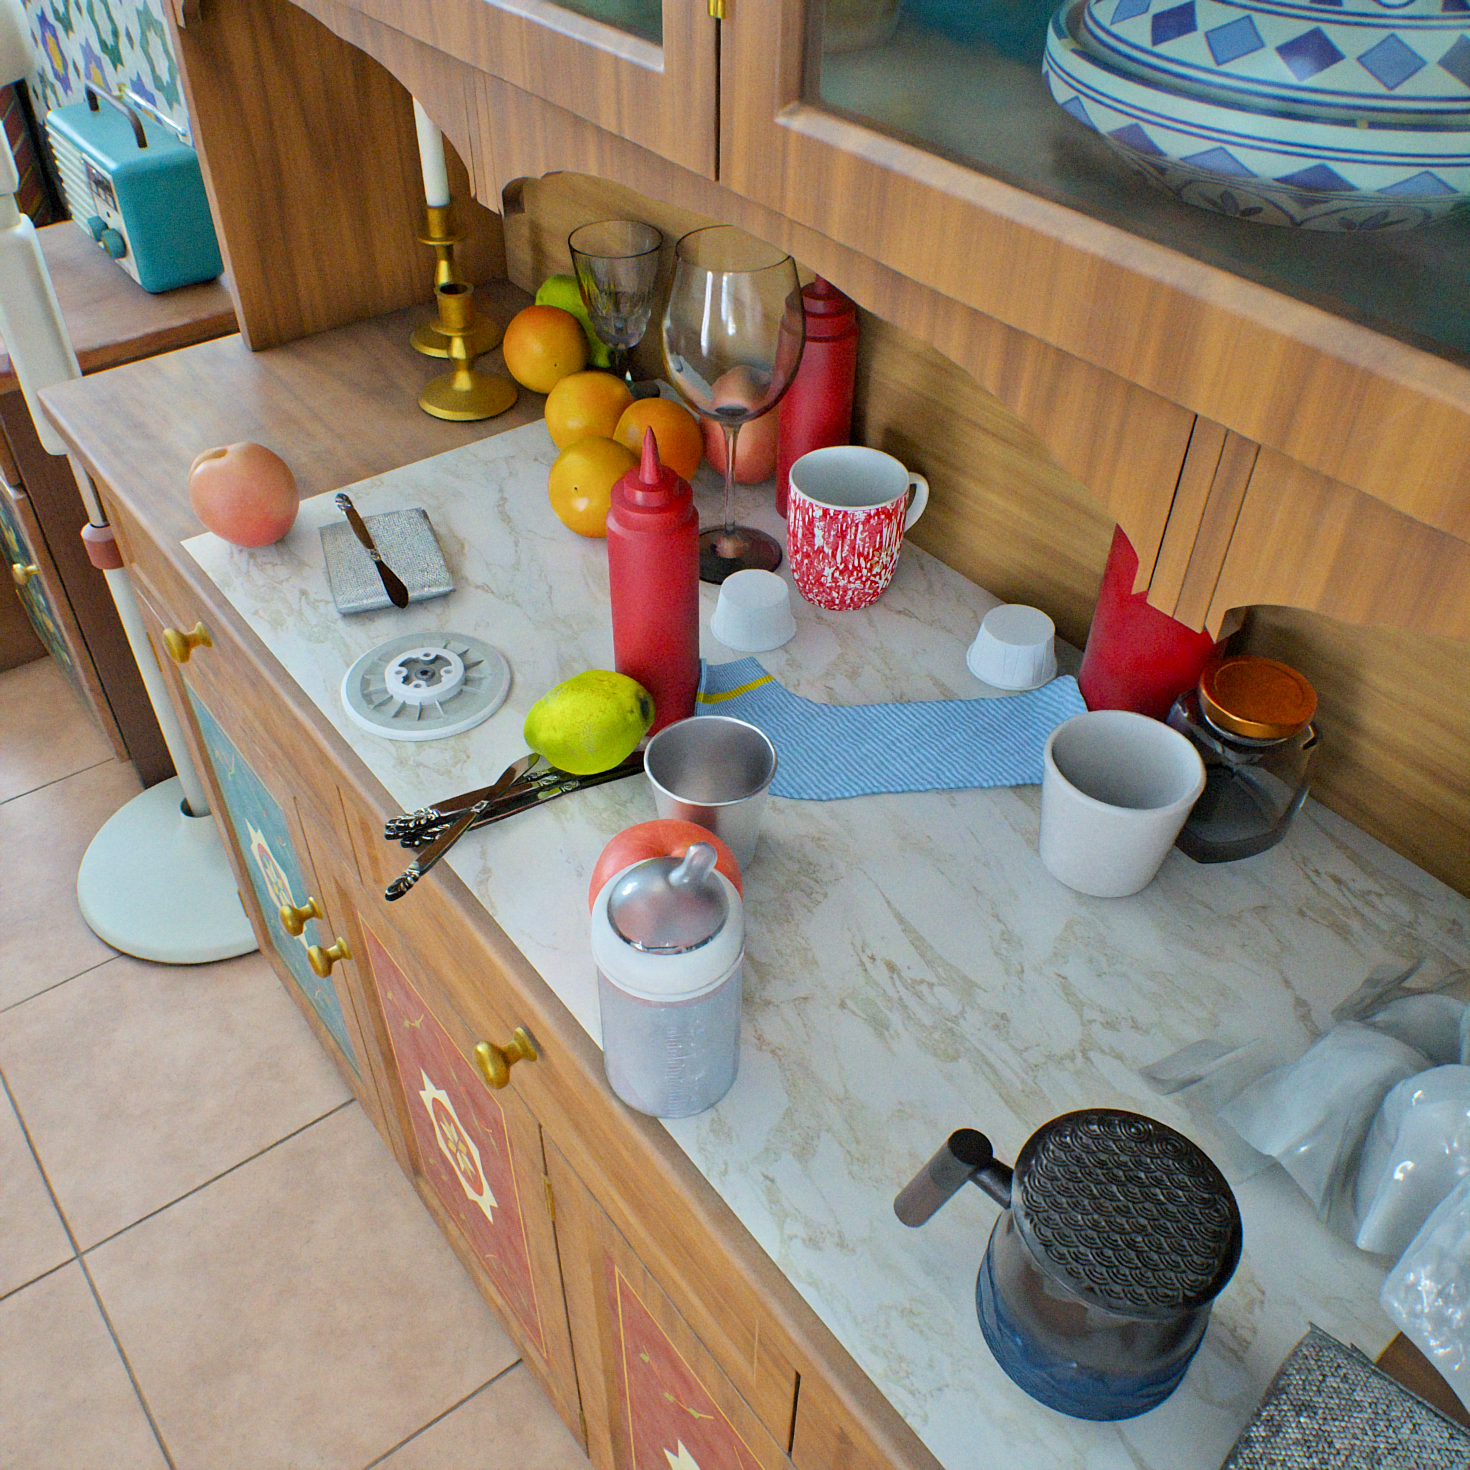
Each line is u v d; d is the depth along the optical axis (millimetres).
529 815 816
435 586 967
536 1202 1002
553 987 719
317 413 1189
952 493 978
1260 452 437
